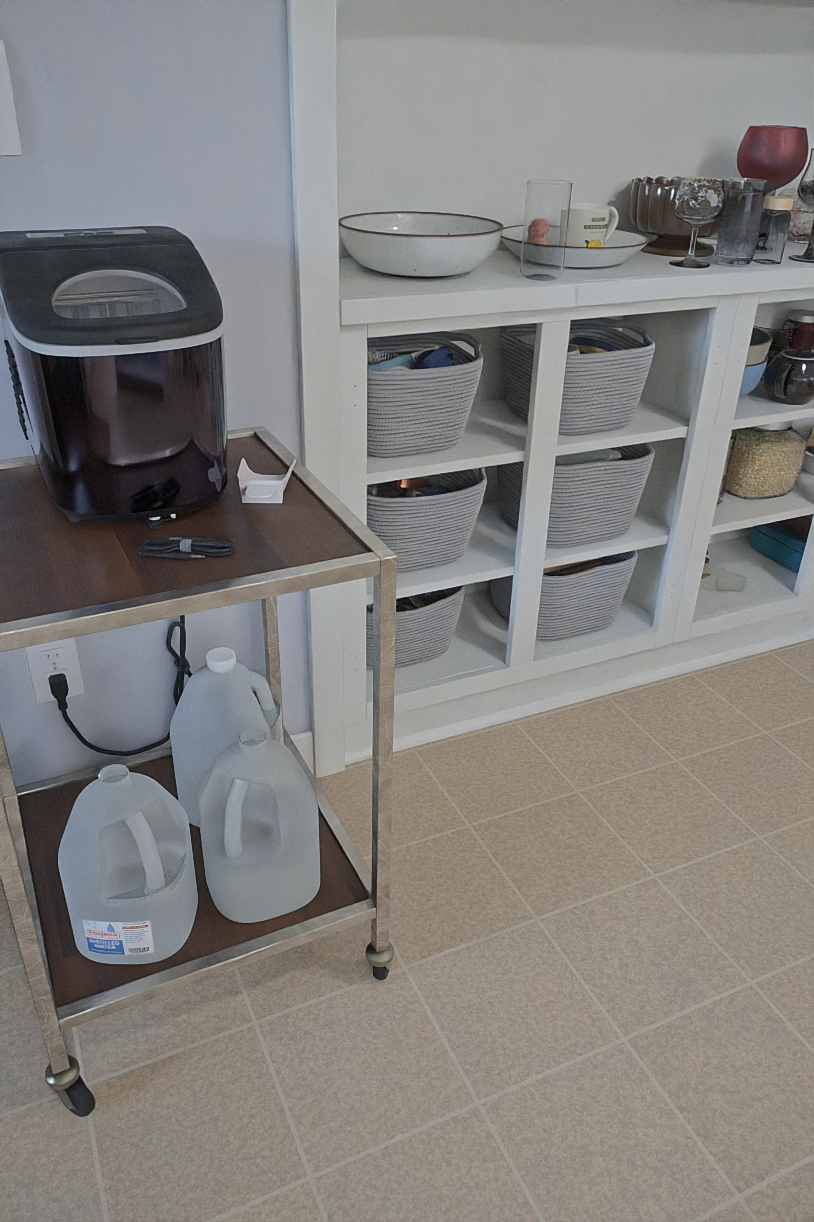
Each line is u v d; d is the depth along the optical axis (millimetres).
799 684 2059
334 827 1393
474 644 1913
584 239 1584
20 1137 1150
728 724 1924
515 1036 1288
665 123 1767
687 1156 1151
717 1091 1226
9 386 1217
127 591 934
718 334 1671
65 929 1225
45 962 1172
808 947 1434
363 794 1710
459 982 1363
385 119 1549
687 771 1791
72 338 926
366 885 1296
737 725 1922
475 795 1716
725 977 1382
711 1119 1193
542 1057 1262
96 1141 1149
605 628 1982
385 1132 1167
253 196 1235
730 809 1700
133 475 1015
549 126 1674
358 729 1770
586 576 1841
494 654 1882
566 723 1913
